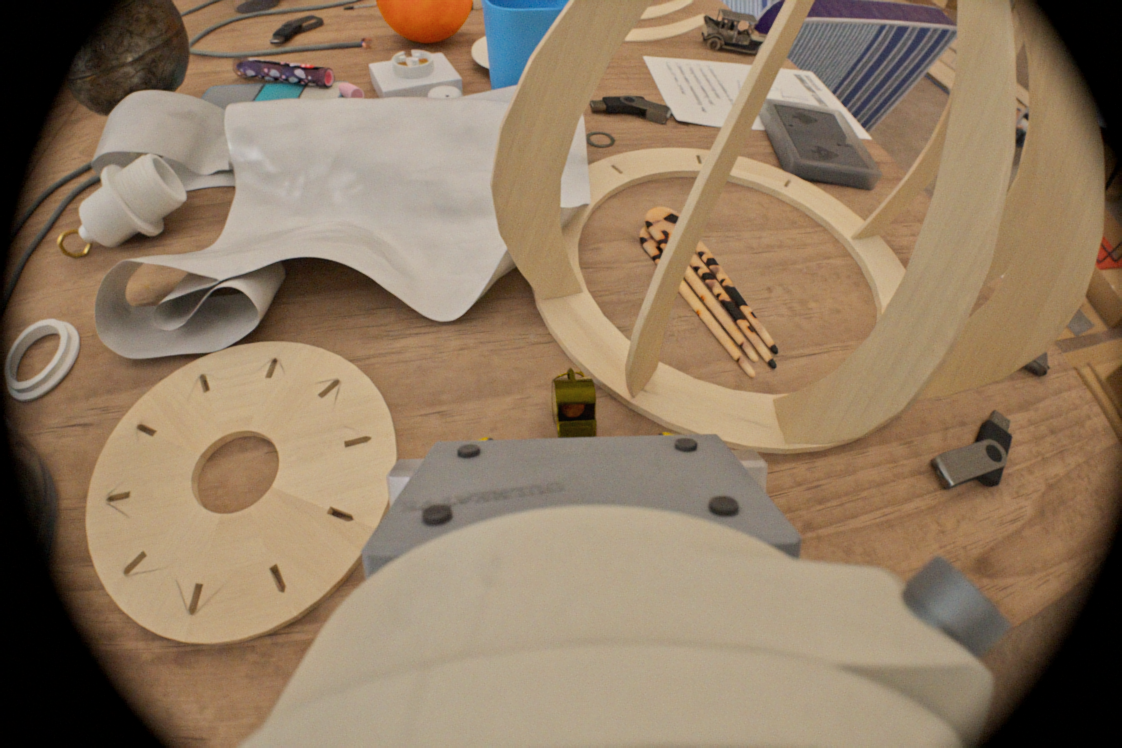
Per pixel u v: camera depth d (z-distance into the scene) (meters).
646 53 0.539
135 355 0.240
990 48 0.126
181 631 0.172
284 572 0.191
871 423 0.184
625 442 0.140
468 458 0.132
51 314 0.260
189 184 0.337
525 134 0.205
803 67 1.330
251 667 0.173
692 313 0.306
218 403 0.233
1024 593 0.214
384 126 0.325
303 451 0.223
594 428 0.235
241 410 0.232
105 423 0.225
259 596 0.184
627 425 0.255
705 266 0.328
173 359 0.251
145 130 0.291
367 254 0.272
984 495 0.246
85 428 0.221
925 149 0.304
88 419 0.224
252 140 0.310
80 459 0.211
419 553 0.062
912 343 0.164
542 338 0.284
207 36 0.502
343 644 0.050
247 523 0.201
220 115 0.345
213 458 0.222
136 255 0.294
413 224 0.326
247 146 0.311
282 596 0.186
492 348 0.276
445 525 0.099
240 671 0.172
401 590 0.055
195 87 0.428
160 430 0.221
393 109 0.331
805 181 0.399
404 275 0.289
